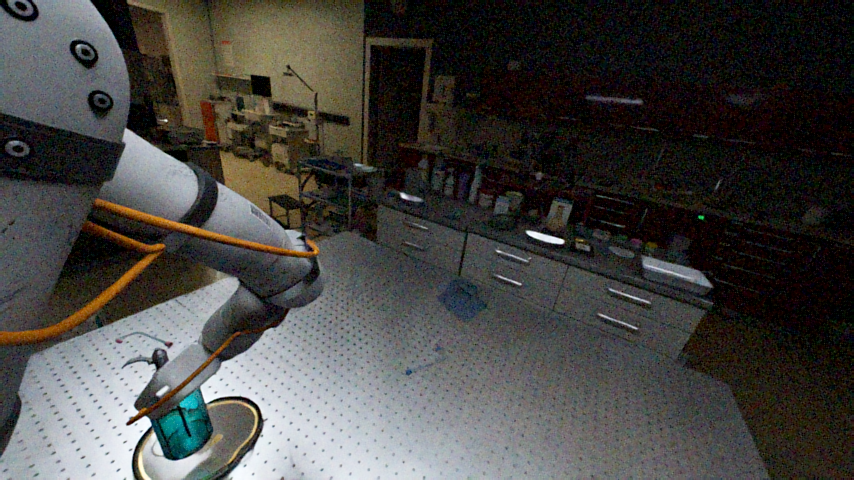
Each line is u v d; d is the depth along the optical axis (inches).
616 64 112.67
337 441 24.70
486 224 60.21
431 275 50.33
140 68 89.24
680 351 47.01
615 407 31.06
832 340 98.47
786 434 63.57
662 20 102.93
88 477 20.60
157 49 274.03
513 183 105.41
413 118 207.38
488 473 23.93
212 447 22.95
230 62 226.68
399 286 46.21
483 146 147.58
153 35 270.27
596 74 116.63
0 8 3.62
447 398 29.59
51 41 4.07
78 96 4.50
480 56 136.02
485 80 125.47
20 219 4.36
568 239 58.26
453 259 64.74
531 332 40.21
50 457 21.35
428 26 143.76
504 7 125.47
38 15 3.91
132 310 72.50
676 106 97.92
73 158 4.64
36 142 4.17
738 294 98.30
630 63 110.56
